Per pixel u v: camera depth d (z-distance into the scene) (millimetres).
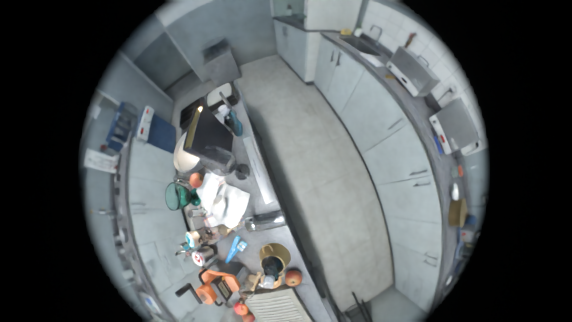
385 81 504
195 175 424
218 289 228
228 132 464
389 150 776
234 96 526
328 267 1072
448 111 234
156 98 1243
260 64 1798
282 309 304
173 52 1246
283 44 1312
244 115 536
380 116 731
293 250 403
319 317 304
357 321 597
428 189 457
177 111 1736
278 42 1402
